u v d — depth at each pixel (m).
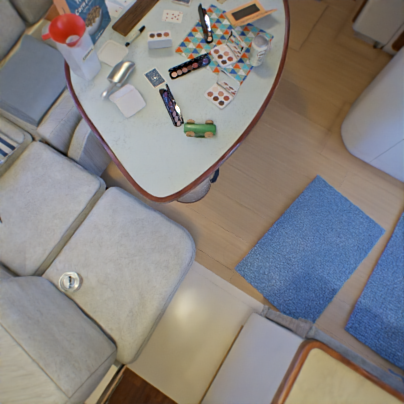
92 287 1.316
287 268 1.760
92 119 1.225
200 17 1.332
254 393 0.960
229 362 1.459
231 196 1.887
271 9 1.329
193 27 1.340
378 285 1.740
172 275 1.341
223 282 1.751
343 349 0.857
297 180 1.918
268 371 0.957
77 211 1.420
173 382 1.617
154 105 1.244
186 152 1.192
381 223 1.852
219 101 1.239
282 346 0.967
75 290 1.288
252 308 1.717
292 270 1.762
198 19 1.352
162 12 1.364
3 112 1.566
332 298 1.738
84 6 1.161
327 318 1.710
